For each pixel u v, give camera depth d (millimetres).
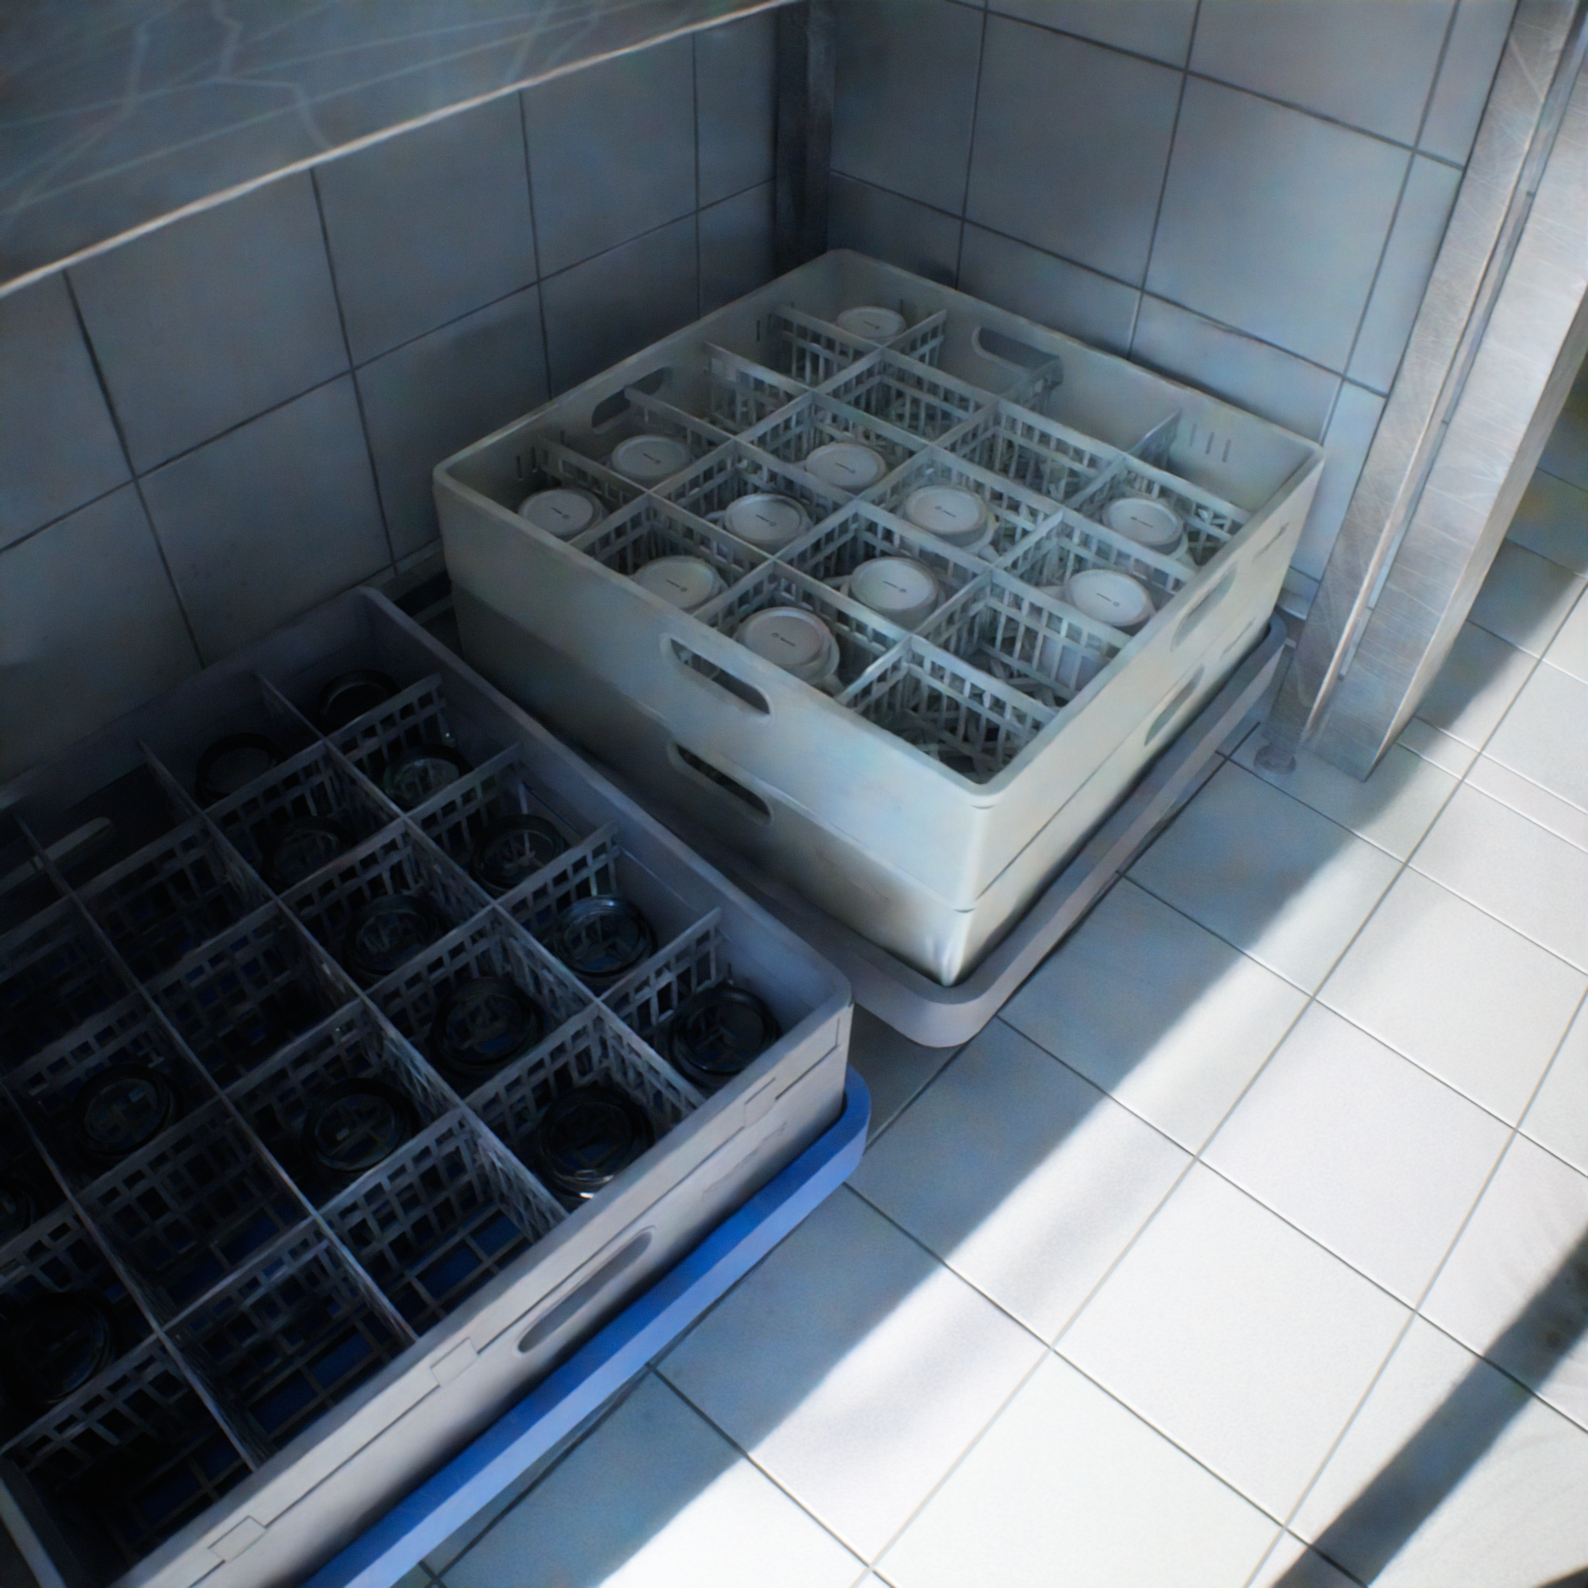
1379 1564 809
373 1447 617
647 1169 671
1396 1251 962
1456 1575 801
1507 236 872
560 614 962
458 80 201
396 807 852
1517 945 1155
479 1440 695
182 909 877
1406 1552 814
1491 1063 1072
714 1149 721
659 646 897
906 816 823
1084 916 1177
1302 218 1018
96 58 157
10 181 157
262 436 1017
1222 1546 822
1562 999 1115
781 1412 886
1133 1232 976
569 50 213
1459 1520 826
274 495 1056
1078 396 1144
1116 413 1128
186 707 909
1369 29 893
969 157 1205
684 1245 774
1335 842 1235
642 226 1207
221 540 1039
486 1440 695
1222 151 1031
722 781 1048
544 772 893
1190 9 978
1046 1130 1034
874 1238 973
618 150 1134
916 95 1201
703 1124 689
